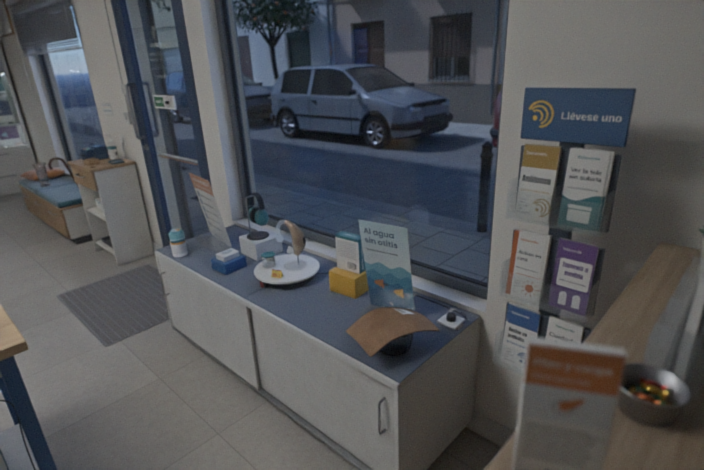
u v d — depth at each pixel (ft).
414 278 6.993
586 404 1.719
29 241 15.137
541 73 4.635
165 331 9.646
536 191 4.237
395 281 5.943
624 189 4.425
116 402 7.665
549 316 4.648
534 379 1.746
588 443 1.777
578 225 4.041
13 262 13.521
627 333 2.877
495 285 5.766
